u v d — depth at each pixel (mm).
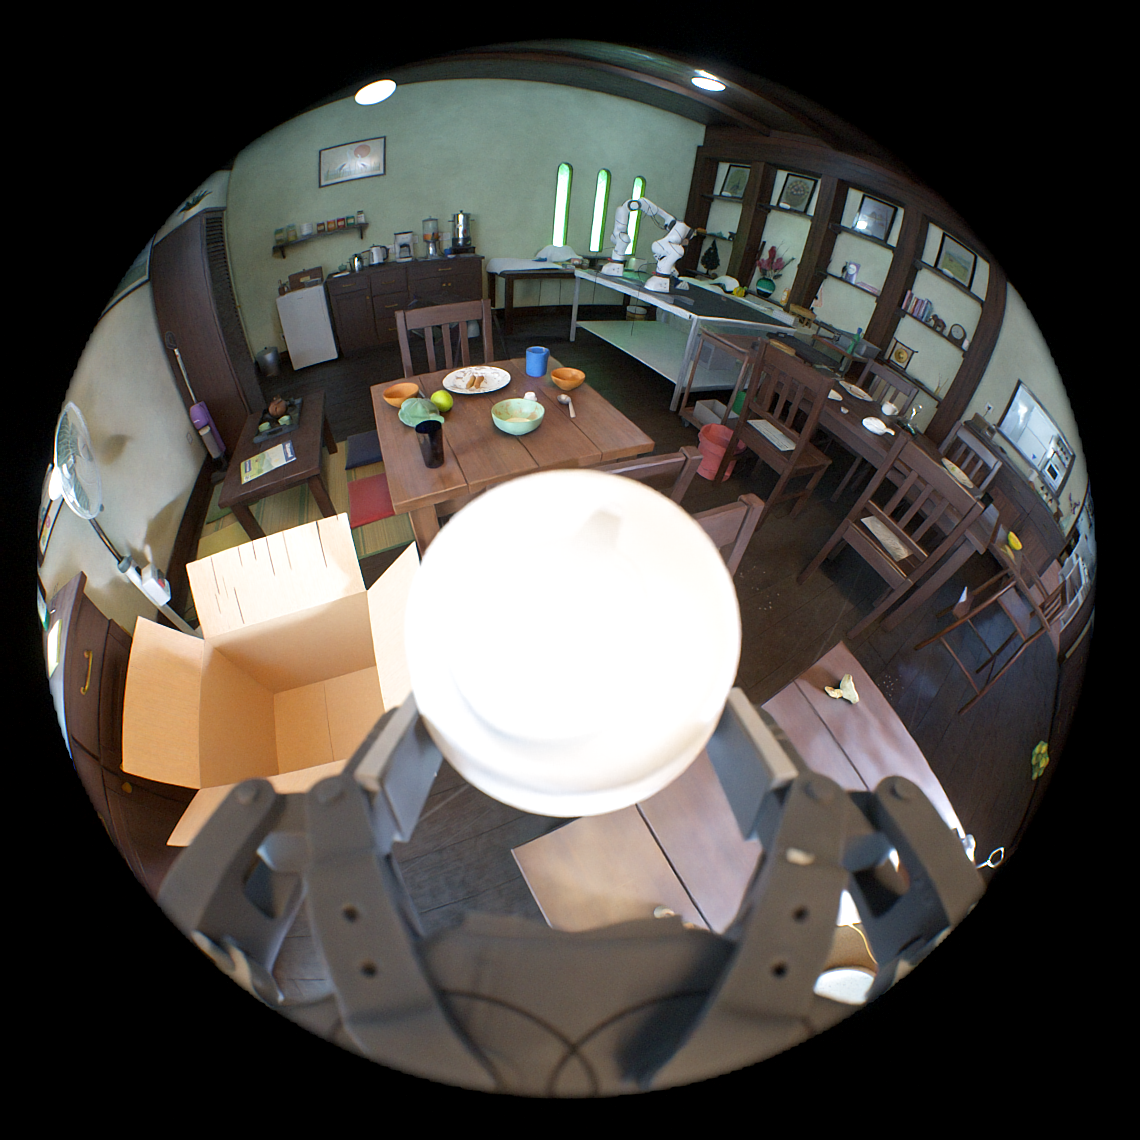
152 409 1207
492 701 51
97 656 466
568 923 364
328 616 1008
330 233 2484
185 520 1528
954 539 952
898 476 1339
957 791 1012
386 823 65
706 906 379
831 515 2164
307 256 2541
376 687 1252
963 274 1413
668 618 66
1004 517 1862
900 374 2515
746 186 2942
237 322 1689
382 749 73
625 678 51
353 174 2078
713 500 2101
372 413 2470
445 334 1430
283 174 1640
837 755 521
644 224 3782
